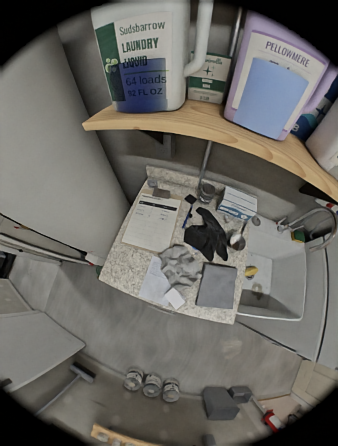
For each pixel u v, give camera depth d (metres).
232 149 0.398
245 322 0.912
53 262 1.219
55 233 0.388
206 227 0.524
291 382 0.592
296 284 0.539
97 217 0.483
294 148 0.156
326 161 0.123
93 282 1.286
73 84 0.176
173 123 0.164
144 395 0.640
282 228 0.579
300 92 0.070
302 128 0.162
